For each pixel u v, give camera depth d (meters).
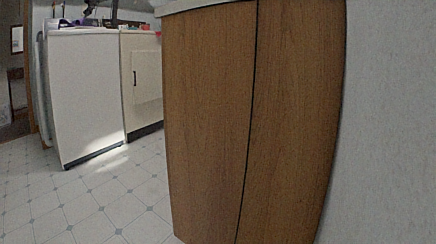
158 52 1.920
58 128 1.089
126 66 1.623
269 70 0.393
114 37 1.464
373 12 0.120
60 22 1.124
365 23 0.150
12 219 0.581
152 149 1.679
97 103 1.394
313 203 0.376
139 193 1.097
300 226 0.400
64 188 0.989
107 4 1.932
